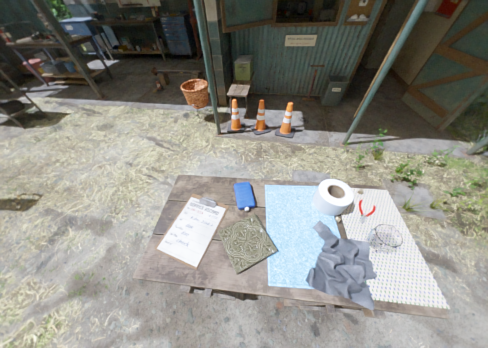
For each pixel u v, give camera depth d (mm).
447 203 1731
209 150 2412
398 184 1895
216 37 2404
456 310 1208
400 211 1691
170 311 1278
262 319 1225
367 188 940
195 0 1490
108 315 1279
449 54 2261
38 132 2906
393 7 3183
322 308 1022
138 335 1200
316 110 2936
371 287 653
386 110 2838
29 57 4874
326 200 781
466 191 1809
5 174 2292
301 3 3807
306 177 2016
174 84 3907
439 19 2721
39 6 2517
